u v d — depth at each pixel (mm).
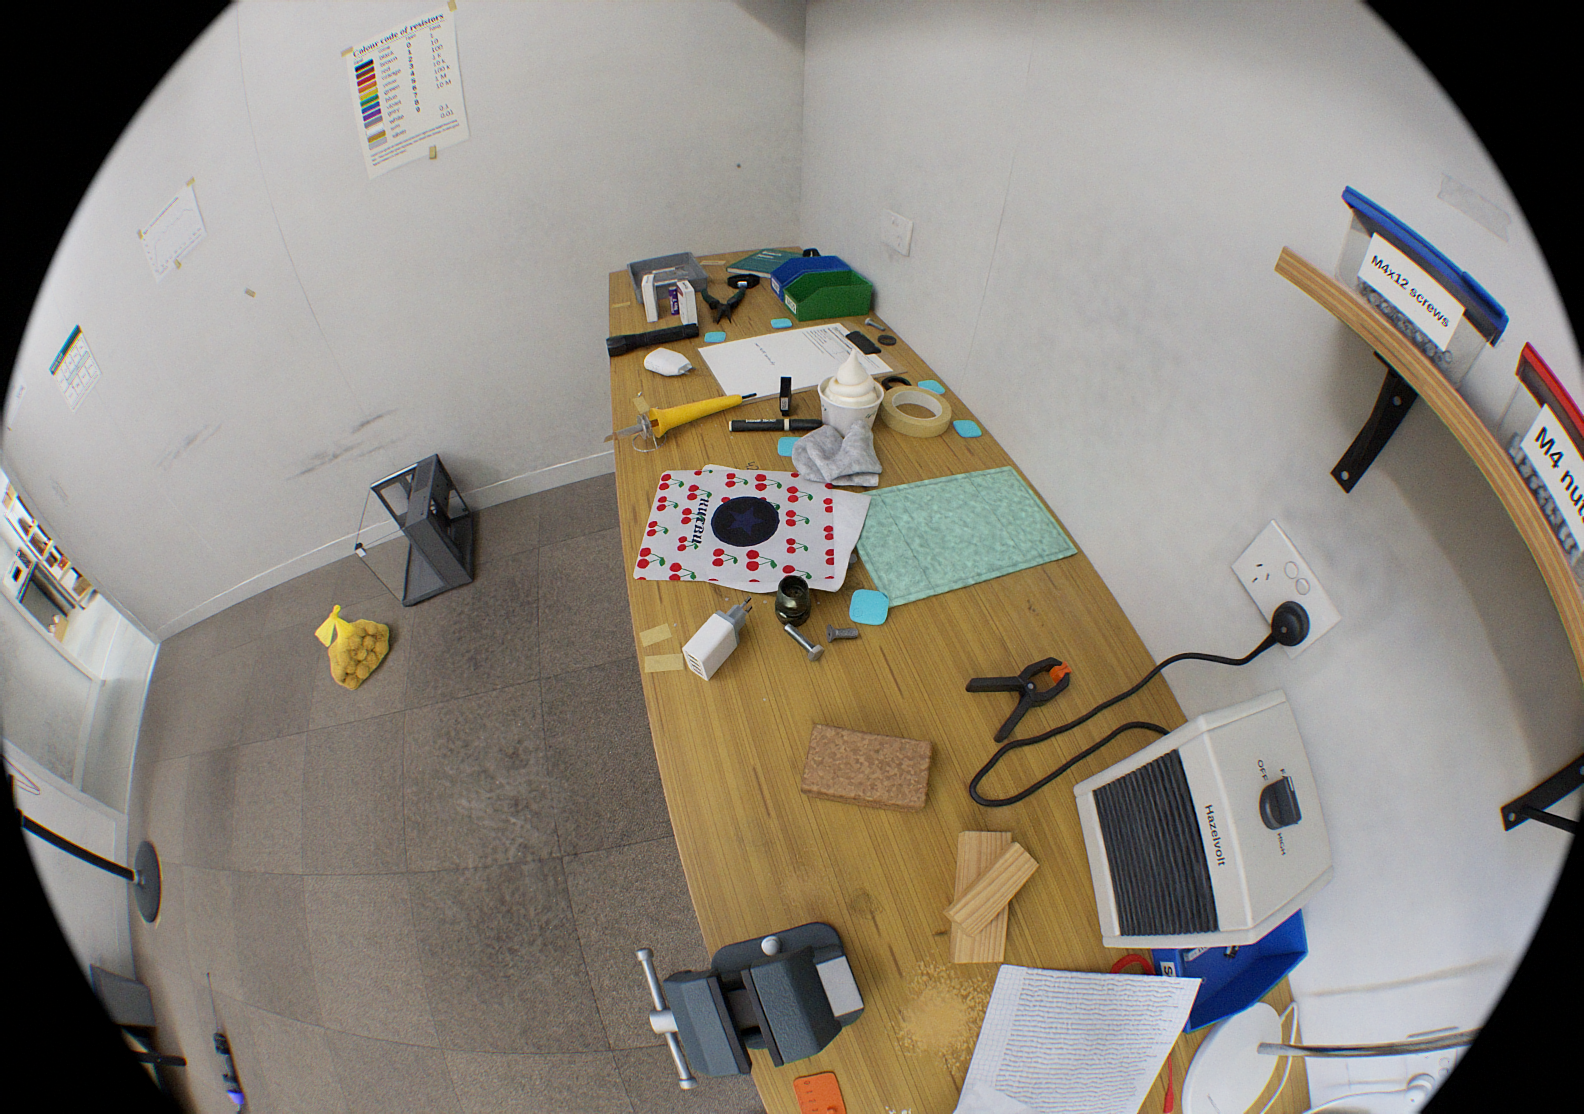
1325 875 171
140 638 1107
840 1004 263
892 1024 299
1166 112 228
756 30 688
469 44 471
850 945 343
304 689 1155
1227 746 240
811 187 1055
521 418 1435
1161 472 438
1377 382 170
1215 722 251
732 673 490
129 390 441
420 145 634
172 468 758
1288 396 261
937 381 813
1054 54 288
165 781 761
